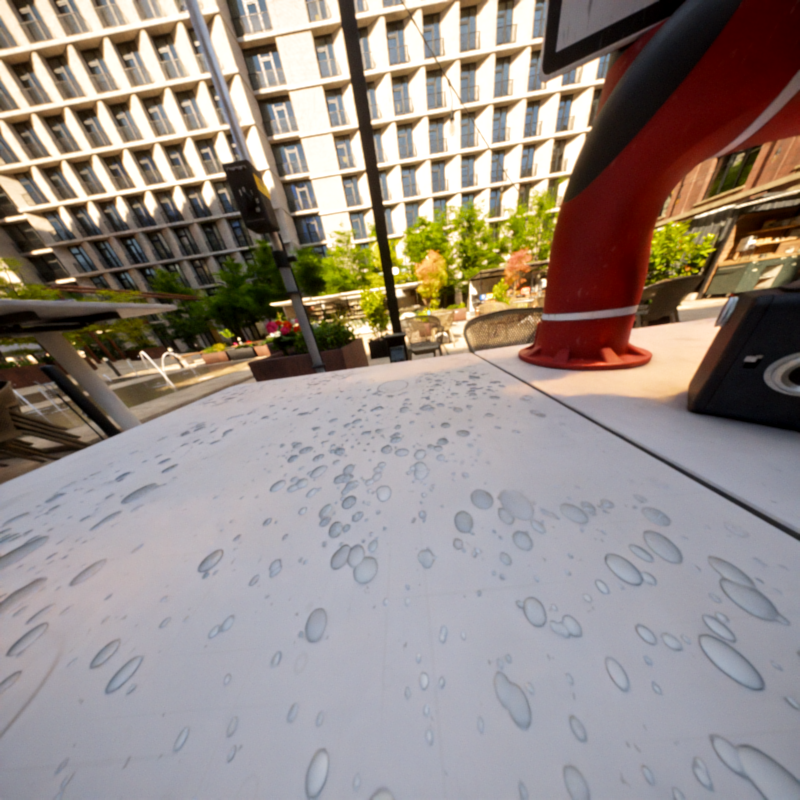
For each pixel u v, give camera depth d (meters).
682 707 0.062
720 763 0.054
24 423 1.494
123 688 0.081
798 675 0.064
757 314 0.147
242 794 0.059
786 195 4.399
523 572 0.097
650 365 0.304
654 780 0.053
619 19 0.217
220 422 0.328
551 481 0.142
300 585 0.105
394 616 0.089
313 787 0.058
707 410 0.180
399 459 0.185
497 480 0.149
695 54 0.166
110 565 0.129
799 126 0.185
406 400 0.307
